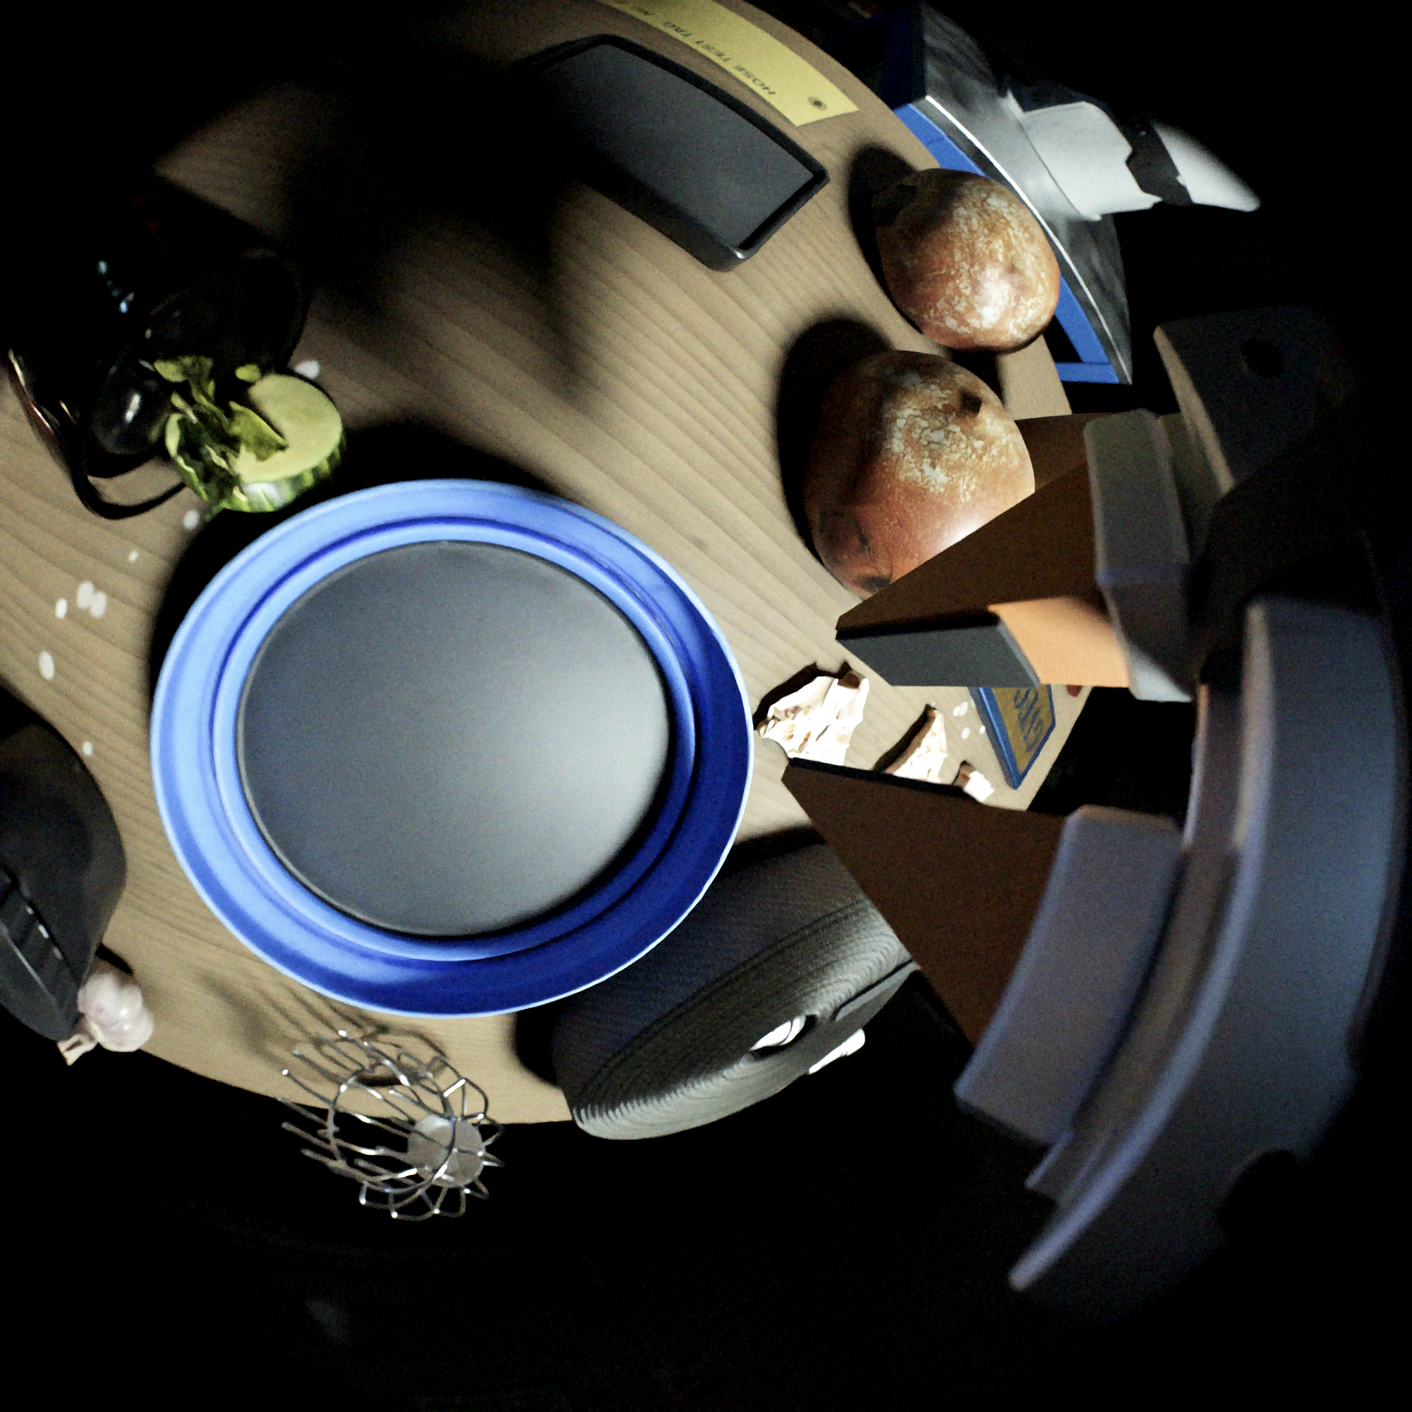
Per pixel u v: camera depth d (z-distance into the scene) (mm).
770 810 212
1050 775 1366
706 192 79
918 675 78
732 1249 1205
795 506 153
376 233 58
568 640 134
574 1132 1325
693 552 144
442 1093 146
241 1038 125
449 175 56
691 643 137
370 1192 787
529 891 164
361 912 135
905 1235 962
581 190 74
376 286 68
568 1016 198
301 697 102
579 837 164
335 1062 157
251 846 100
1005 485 110
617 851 176
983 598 53
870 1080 1159
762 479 143
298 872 118
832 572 161
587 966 163
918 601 64
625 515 129
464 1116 142
